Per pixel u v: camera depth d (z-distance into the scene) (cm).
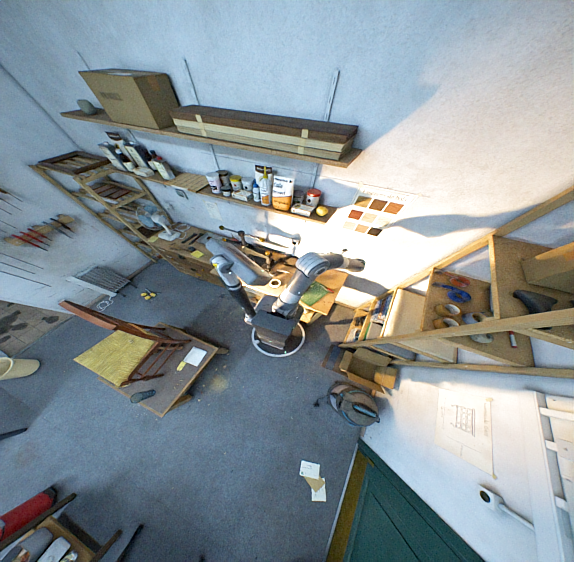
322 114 70.4
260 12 54.6
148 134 110.8
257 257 153.2
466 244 95.2
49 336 204.1
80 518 128.9
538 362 79.9
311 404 170.5
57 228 154.7
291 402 171.2
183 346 157.6
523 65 46.3
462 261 105.5
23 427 157.6
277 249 173.0
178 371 146.1
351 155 70.5
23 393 172.2
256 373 185.2
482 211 78.9
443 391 111.8
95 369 107.4
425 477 94.3
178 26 64.0
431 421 108.2
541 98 49.4
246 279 39.5
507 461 71.6
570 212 68.0
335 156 66.8
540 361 79.5
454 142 63.3
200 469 144.2
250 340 204.9
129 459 146.9
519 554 58.0
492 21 42.9
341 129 64.1
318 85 63.7
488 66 48.2
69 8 71.2
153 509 131.8
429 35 47.5
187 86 79.6
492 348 83.8
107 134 116.4
